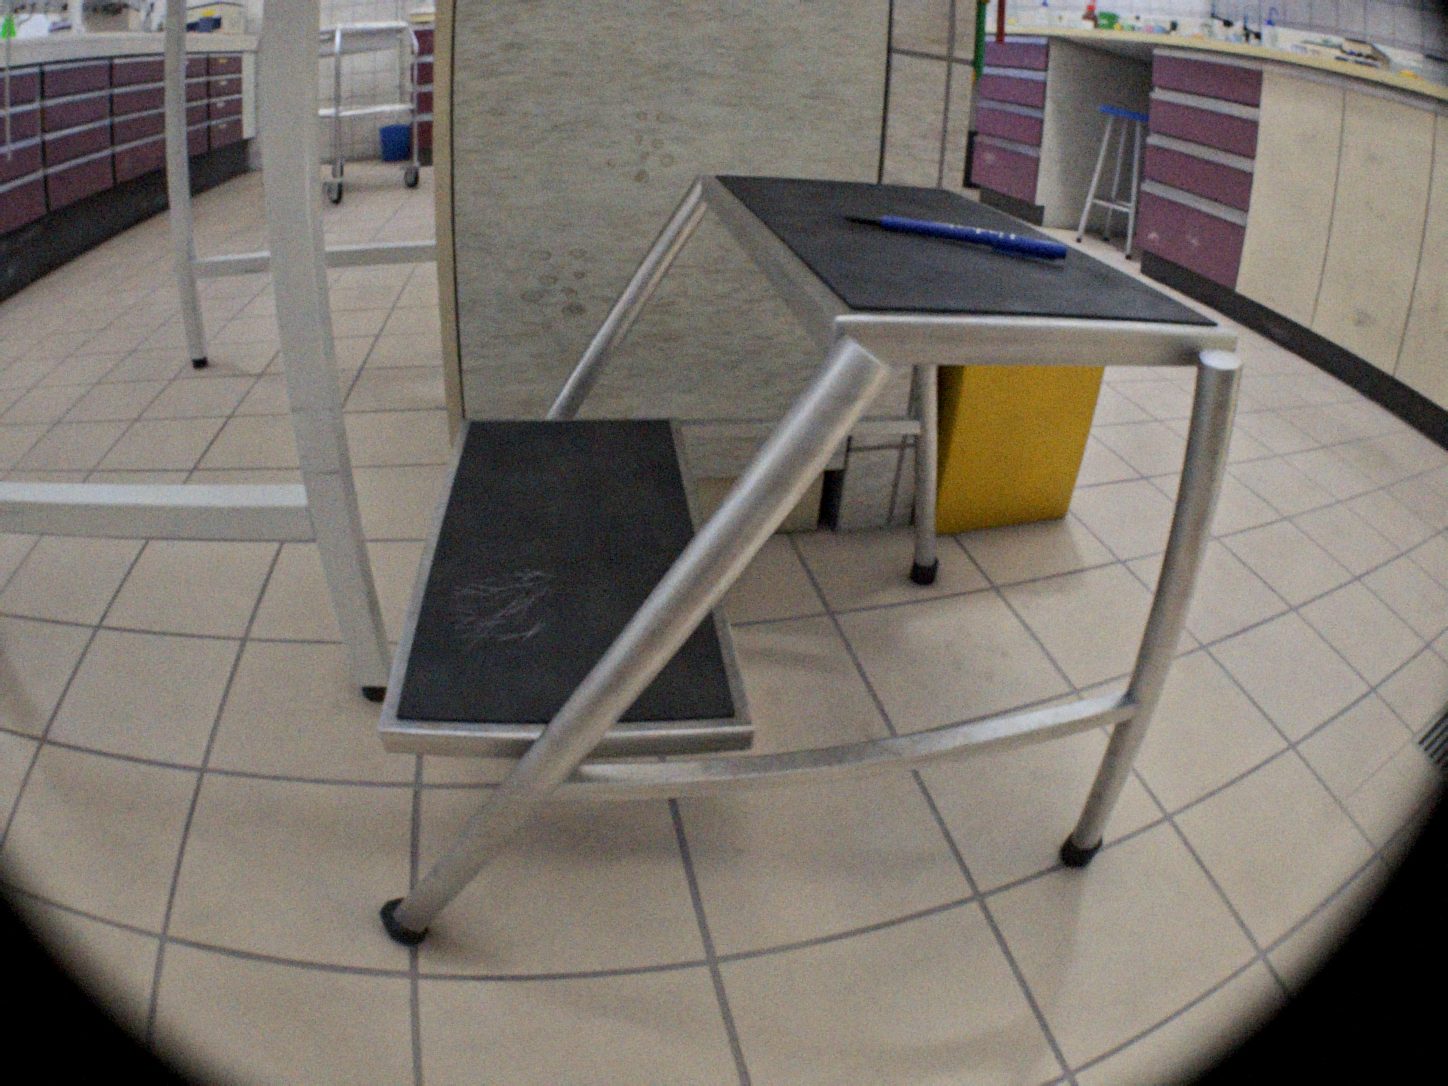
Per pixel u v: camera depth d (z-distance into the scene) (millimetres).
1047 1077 303
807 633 774
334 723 606
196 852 436
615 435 680
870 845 526
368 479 1006
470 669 406
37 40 1639
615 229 749
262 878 434
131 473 952
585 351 703
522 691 394
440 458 1074
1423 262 1223
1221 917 391
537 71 673
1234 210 1966
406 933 405
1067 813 534
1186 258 2210
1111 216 2975
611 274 767
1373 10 1603
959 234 427
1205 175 2061
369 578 608
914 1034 360
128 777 482
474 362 776
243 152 4180
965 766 598
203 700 595
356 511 584
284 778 536
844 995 397
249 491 558
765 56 705
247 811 491
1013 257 413
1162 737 599
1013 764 595
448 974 396
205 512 535
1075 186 3119
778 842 532
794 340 833
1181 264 2239
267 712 601
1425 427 1285
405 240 2326
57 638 611
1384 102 1254
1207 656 699
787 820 553
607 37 672
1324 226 1580
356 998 359
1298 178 1653
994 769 592
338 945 398
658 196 744
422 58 3721
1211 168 2027
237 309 1676
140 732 535
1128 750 414
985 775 586
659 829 542
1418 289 1252
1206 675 671
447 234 721
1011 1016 360
